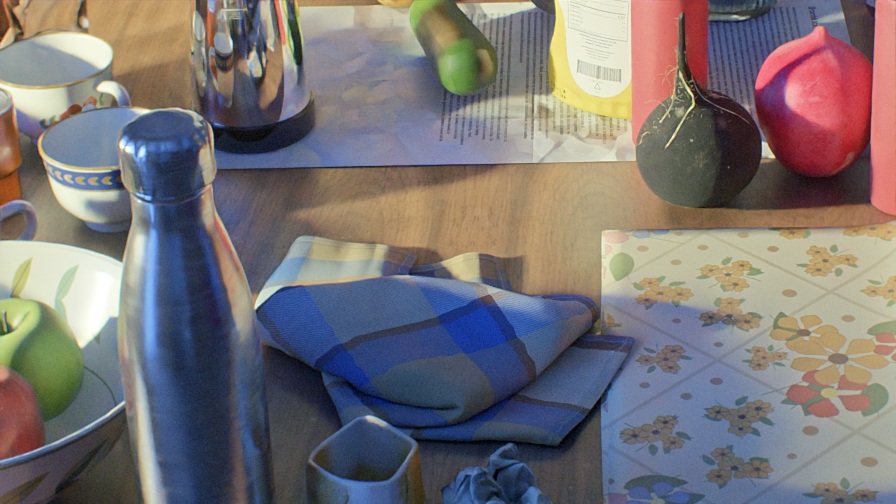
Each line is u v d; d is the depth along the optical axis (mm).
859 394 1330
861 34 1757
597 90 1635
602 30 1614
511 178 1573
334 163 1597
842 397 1327
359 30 1784
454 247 1494
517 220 1523
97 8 1834
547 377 1357
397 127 1641
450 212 1534
